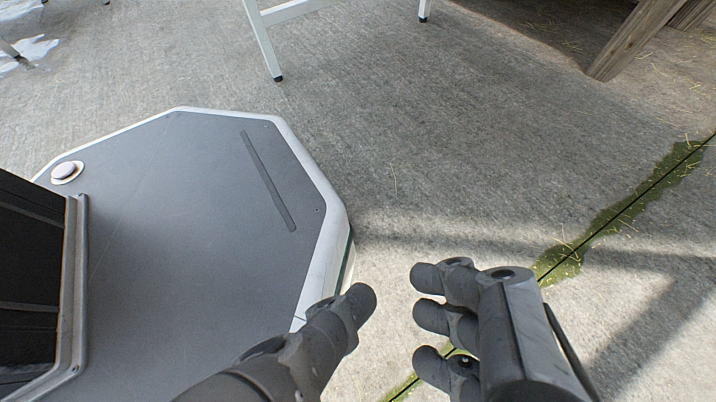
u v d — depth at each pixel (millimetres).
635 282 466
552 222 542
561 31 942
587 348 419
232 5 1332
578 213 549
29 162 788
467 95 788
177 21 1279
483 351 51
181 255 297
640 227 521
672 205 541
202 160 379
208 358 237
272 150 378
